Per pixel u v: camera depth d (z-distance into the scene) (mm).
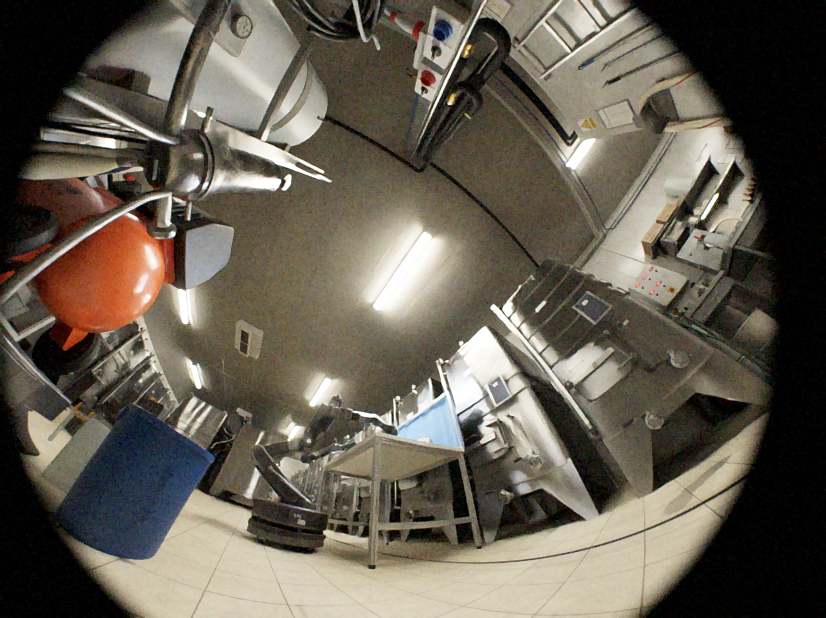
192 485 258
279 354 3864
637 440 489
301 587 235
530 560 312
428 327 3405
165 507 173
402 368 3992
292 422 5698
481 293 3021
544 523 874
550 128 1568
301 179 2125
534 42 569
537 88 1294
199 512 671
